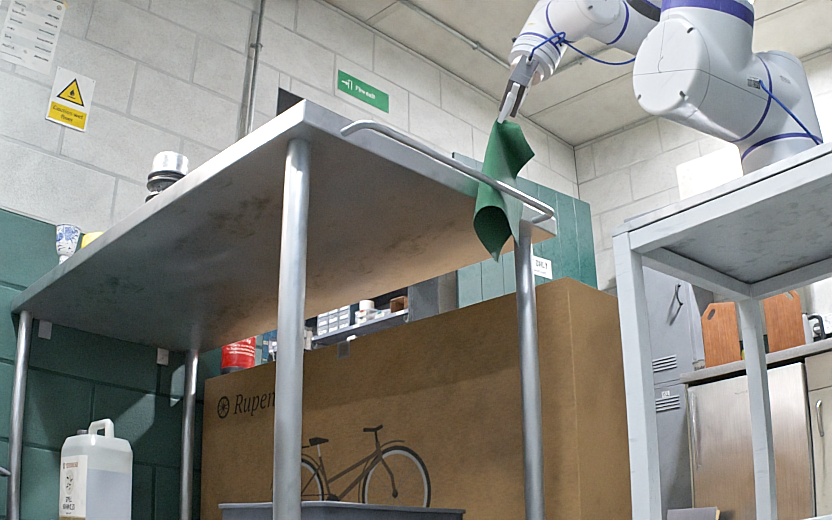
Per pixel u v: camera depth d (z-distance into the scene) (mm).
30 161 2256
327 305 2032
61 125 2367
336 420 1995
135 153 2555
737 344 3313
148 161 2587
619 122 4456
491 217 1468
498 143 1512
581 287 1636
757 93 1148
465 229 1582
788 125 1182
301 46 3261
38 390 2106
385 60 3642
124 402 2307
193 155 2729
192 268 1770
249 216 1508
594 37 1547
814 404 2885
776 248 1288
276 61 3135
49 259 2235
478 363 1714
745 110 1153
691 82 1100
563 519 1463
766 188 1031
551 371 1574
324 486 1967
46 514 2012
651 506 1072
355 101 3418
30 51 2323
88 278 1827
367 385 1945
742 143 1230
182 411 2449
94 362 2267
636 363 1148
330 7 3458
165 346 2421
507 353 1665
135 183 2531
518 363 1638
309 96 3222
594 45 3761
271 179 1364
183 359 2503
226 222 1533
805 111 1193
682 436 3472
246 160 1297
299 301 1146
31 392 2088
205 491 2349
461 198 1447
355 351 2007
